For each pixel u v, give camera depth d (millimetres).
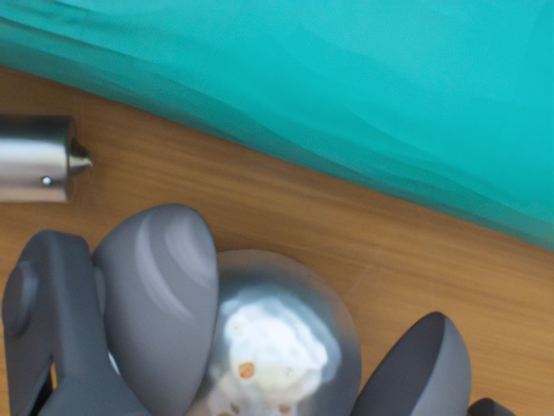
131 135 181
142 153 183
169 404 149
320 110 143
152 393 148
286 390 163
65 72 144
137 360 147
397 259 198
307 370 165
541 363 213
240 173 186
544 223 158
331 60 140
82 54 139
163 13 135
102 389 131
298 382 164
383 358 197
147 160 184
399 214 192
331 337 169
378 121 144
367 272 199
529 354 212
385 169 151
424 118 145
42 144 164
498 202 155
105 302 152
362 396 197
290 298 169
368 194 189
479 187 152
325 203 190
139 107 153
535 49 147
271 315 165
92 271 148
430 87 144
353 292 201
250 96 142
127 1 134
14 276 153
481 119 146
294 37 139
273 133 148
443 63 143
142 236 155
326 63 140
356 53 141
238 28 137
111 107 178
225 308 165
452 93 144
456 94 145
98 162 183
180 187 187
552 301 205
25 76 174
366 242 195
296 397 164
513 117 147
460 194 154
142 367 147
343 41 140
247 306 165
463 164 149
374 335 207
